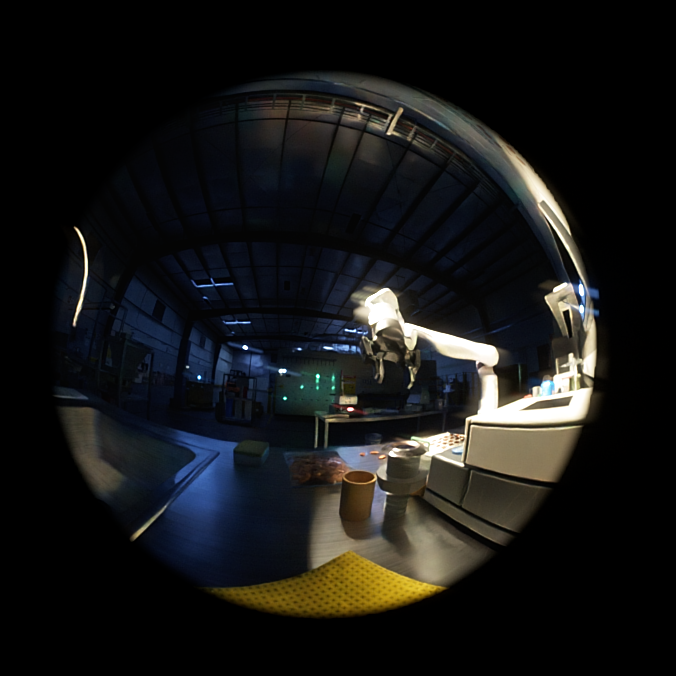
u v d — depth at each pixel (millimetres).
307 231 8081
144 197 3266
